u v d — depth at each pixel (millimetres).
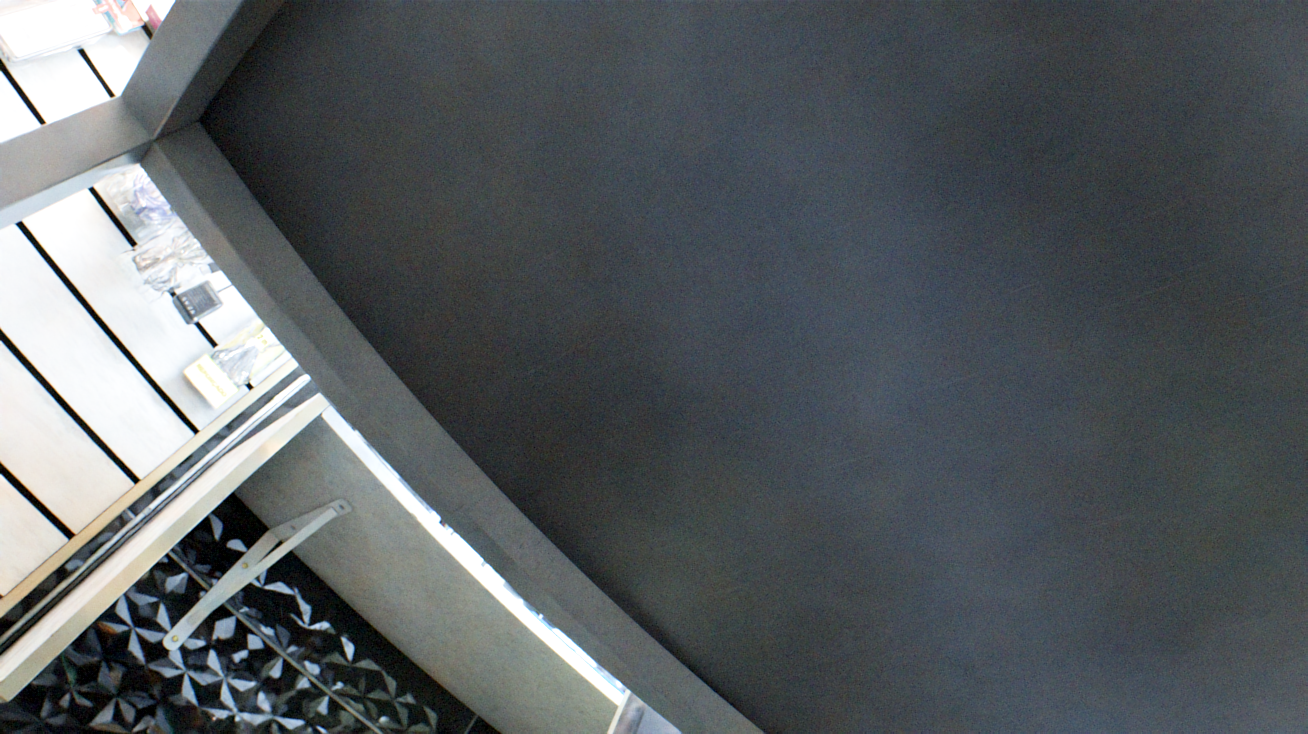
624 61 465
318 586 938
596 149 499
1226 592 700
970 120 480
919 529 678
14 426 573
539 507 712
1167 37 447
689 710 826
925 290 547
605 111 484
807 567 720
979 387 589
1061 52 455
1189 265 526
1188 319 548
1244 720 819
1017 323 557
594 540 731
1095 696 805
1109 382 580
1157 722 828
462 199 524
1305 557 670
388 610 961
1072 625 738
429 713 1039
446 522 670
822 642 787
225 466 698
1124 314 549
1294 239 511
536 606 732
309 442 766
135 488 689
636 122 487
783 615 767
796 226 525
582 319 579
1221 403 585
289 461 793
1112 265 529
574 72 469
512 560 691
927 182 504
